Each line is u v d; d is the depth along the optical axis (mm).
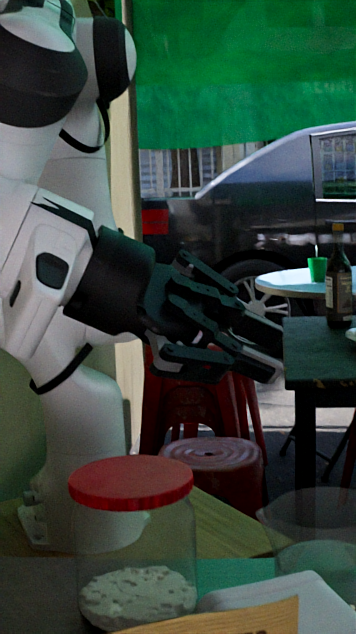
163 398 2639
